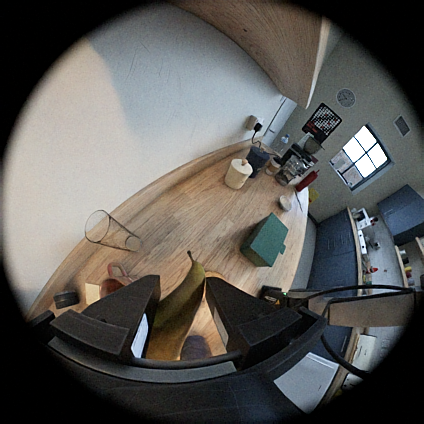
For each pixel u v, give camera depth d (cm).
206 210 36.0
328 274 94.0
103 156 12.0
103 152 11.5
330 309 8.7
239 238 34.3
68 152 5.7
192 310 6.6
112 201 19.8
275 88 32.3
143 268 22.4
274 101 44.1
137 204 26.7
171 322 5.2
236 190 44.1
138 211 28.9
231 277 27.7
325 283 88.7
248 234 35.9
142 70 5.9
